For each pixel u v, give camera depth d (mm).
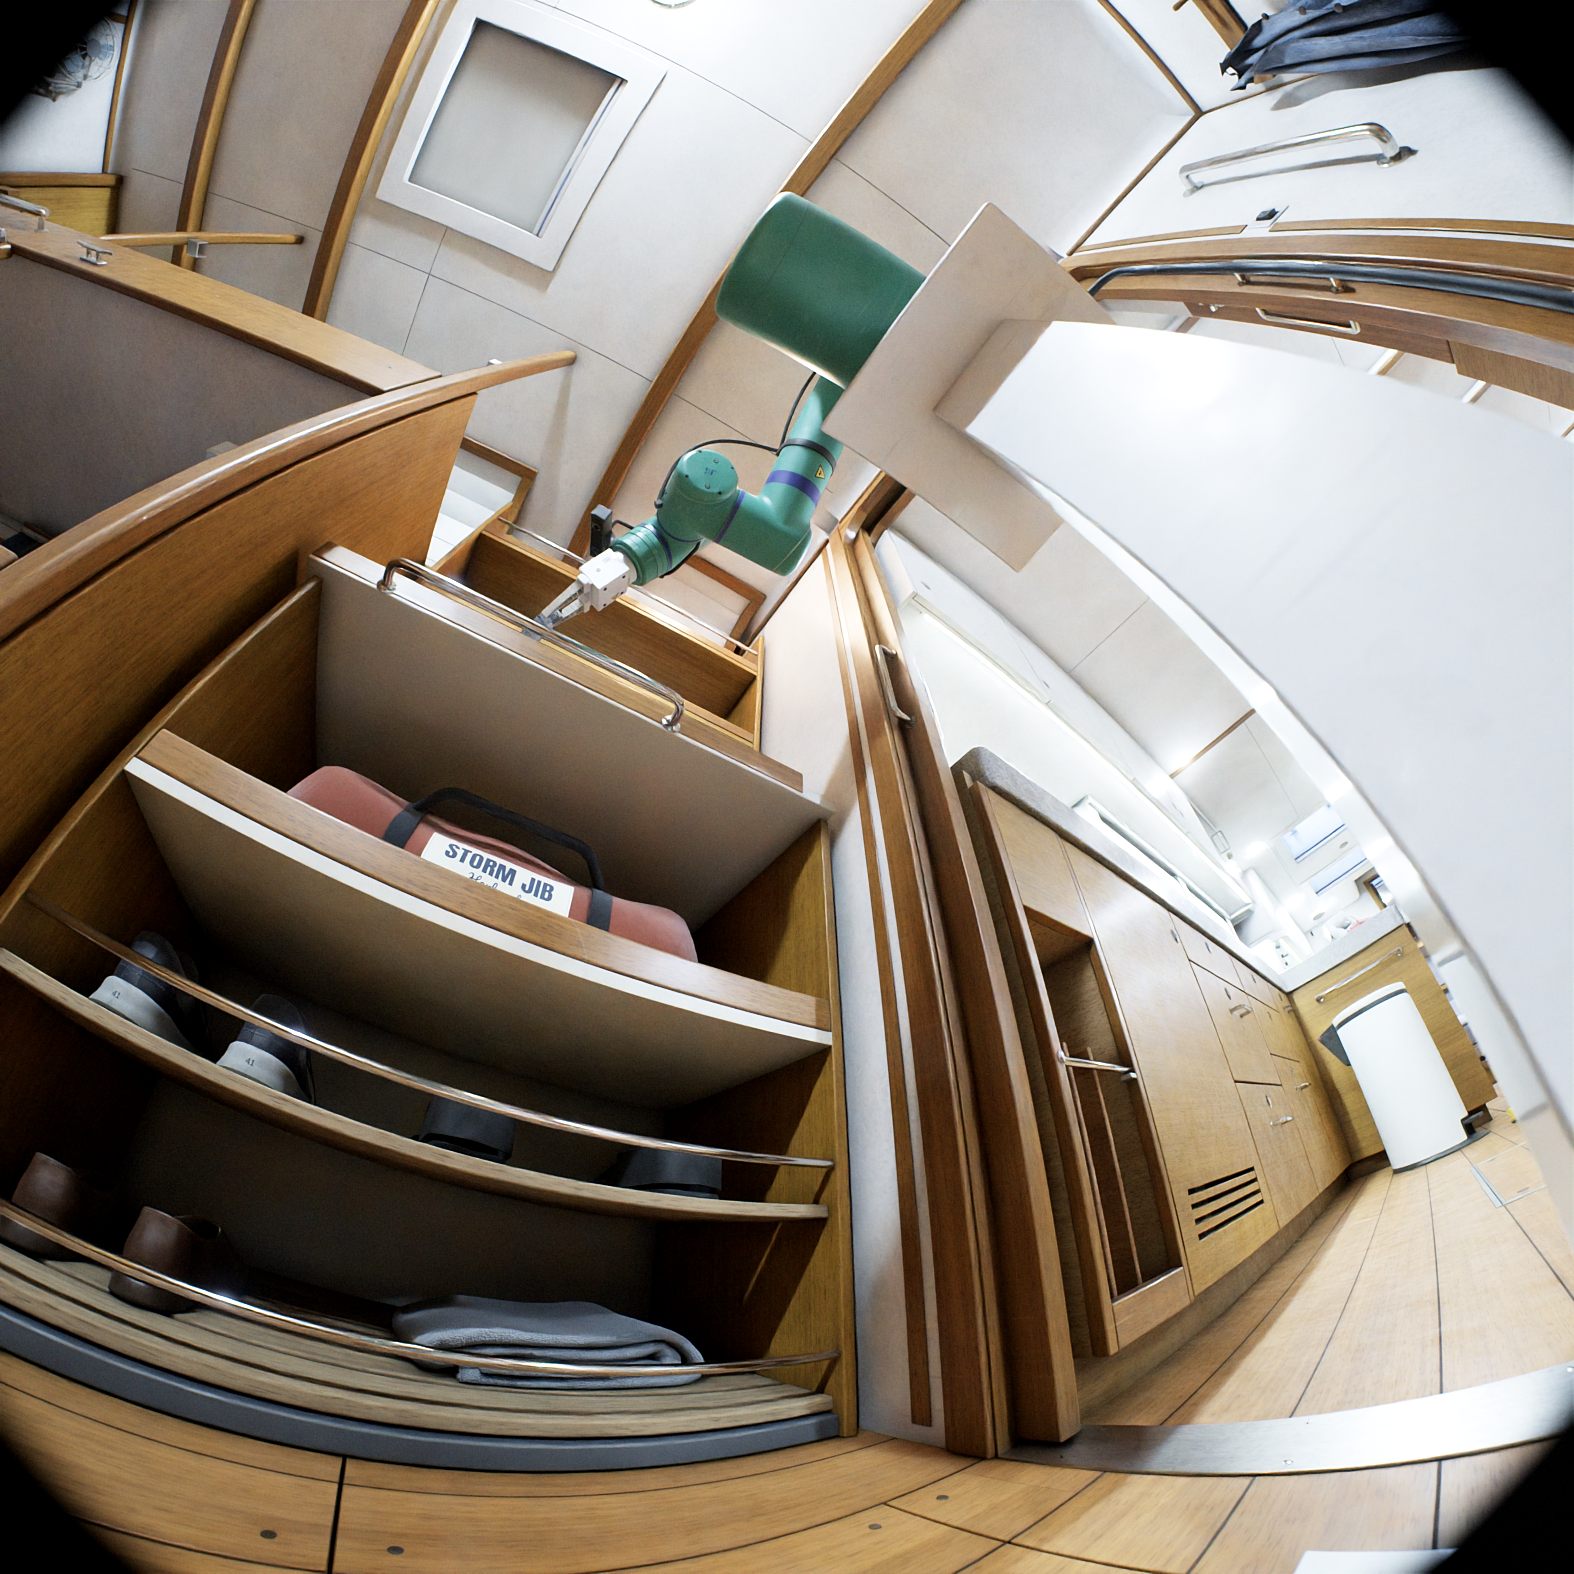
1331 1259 506
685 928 842
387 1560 99
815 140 896
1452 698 66
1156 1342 403
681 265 1161
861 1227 537
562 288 1179
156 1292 194
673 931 796
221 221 787
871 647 1152
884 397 383
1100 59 654
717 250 1135
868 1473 270
